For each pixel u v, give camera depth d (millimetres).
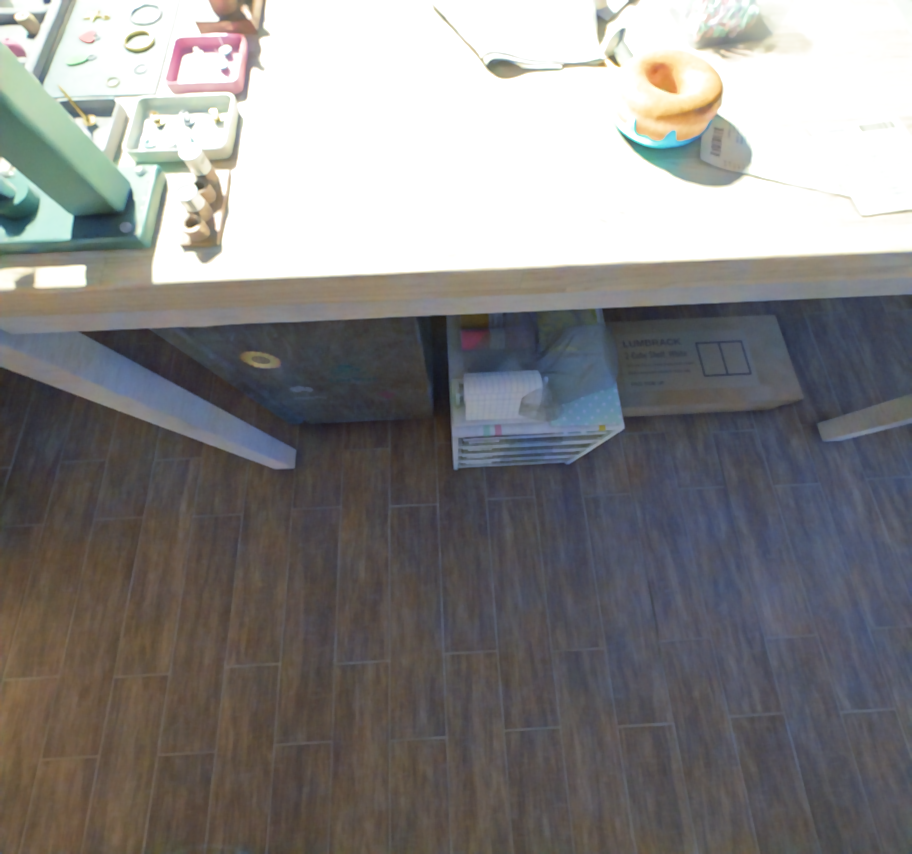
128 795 920
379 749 948
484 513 1118
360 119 342
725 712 971
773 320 1179
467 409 726
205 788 924
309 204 313
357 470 1156
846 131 337
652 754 945
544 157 329
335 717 967
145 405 600
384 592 1055
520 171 324
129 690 985
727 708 975
